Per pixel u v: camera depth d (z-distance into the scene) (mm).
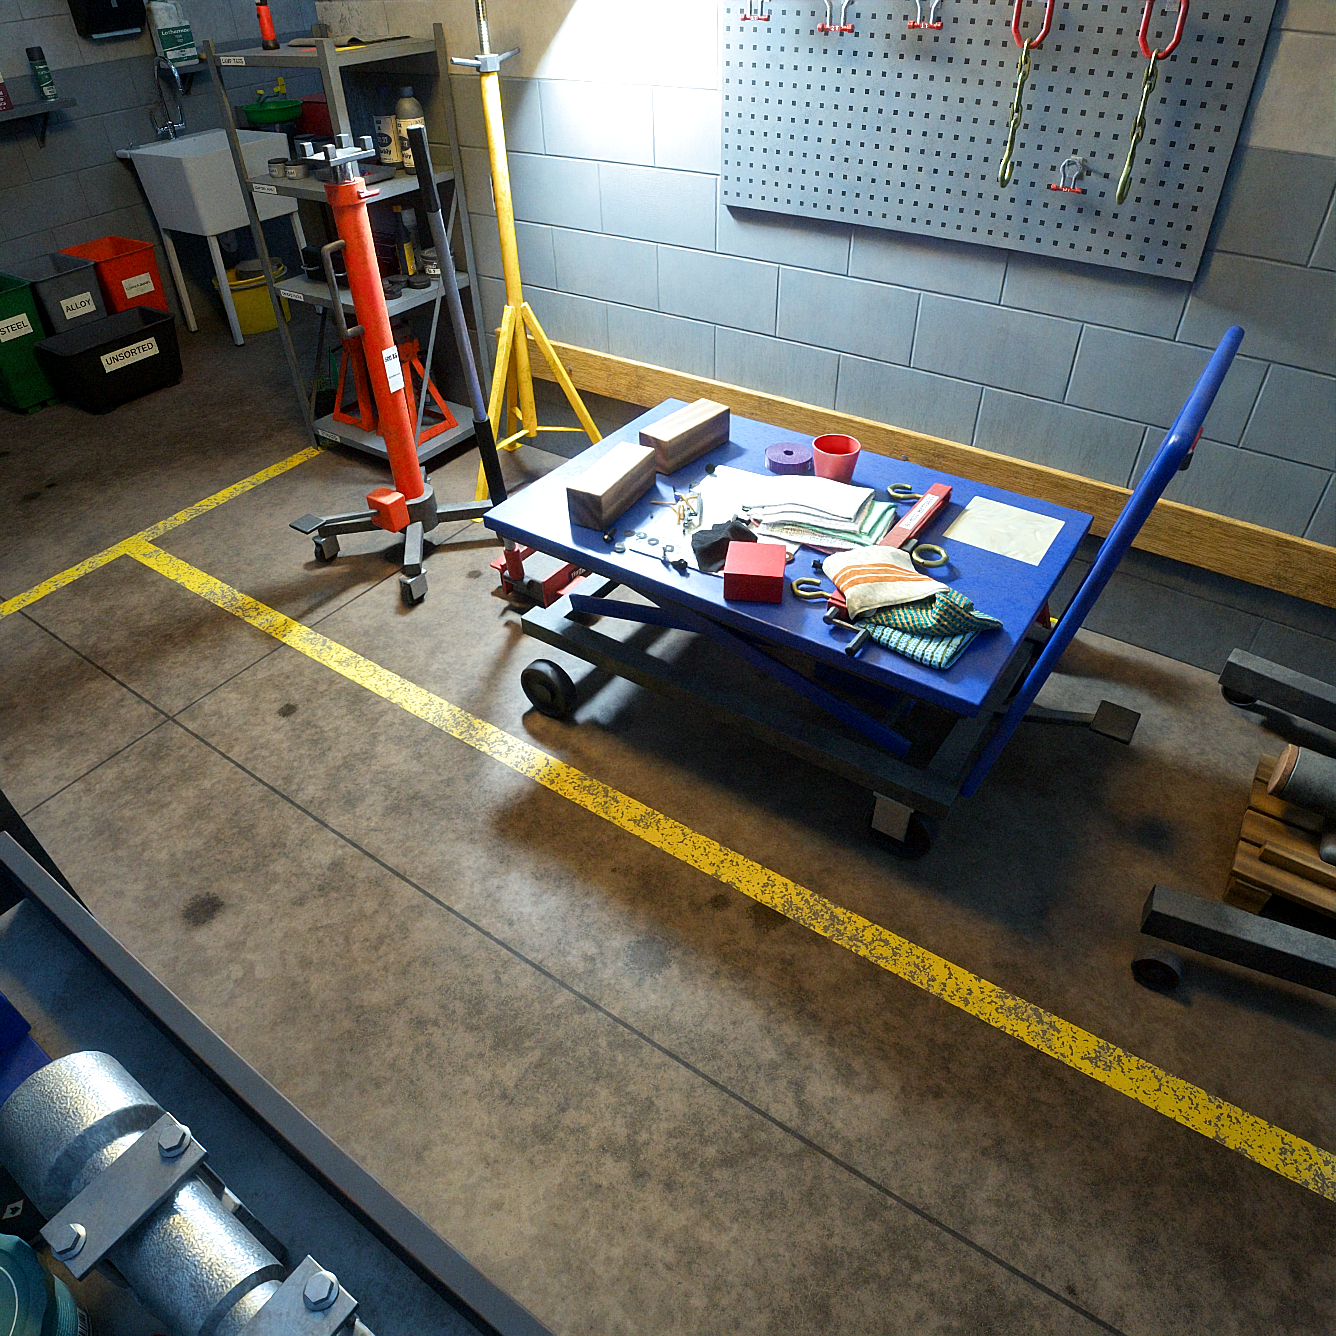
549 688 2202
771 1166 1439
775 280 2449
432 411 3348
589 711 2276
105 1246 456
